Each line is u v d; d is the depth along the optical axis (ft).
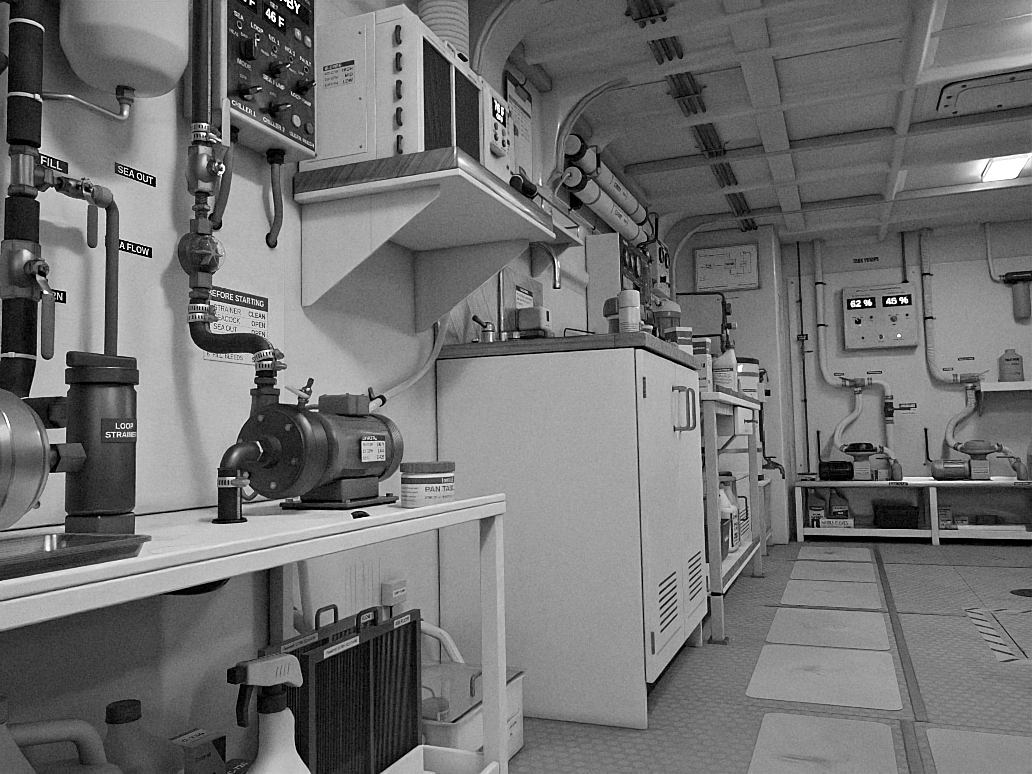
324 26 5.207
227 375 4.504
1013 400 16.516
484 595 4.282
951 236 17.168
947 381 16.752
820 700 6.648
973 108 10.724
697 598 7.964
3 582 1.777
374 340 6.031
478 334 7.659
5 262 3.120
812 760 5.430
